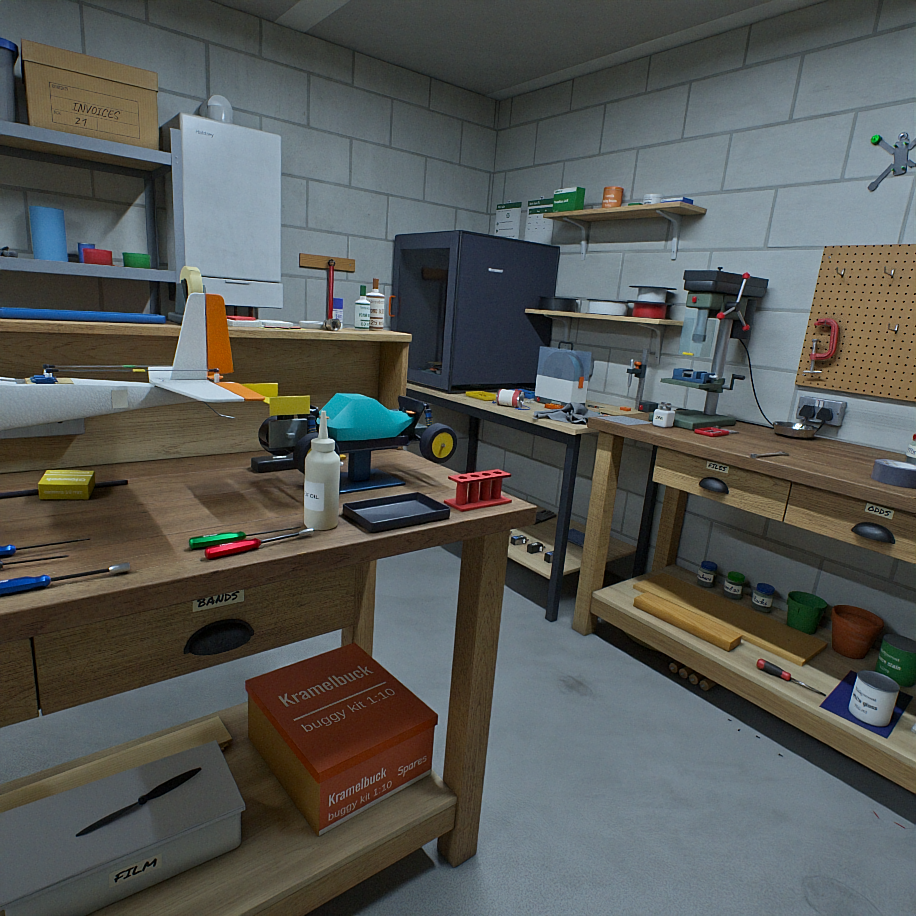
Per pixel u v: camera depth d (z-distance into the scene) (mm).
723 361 2351
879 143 2034
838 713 1785
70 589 767
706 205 2535
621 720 1993
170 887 1125
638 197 2786
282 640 988
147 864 1105
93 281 2470
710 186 2514
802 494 1763
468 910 1331
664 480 2122
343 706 1405
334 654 1605
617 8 2287
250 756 1453
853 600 2237
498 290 2991
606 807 1637
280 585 960
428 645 2340
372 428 1216
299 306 3018
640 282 2821
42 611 728
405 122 3117
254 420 1456
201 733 1490
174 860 1136
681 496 2684
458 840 1410
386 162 3109
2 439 1164
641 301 2588
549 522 3203
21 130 1882
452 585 2850
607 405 2989
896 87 1988
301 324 1439
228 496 1147
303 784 1278
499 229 3524
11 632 714
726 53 2410
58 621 741
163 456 1350
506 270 2990
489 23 2489
